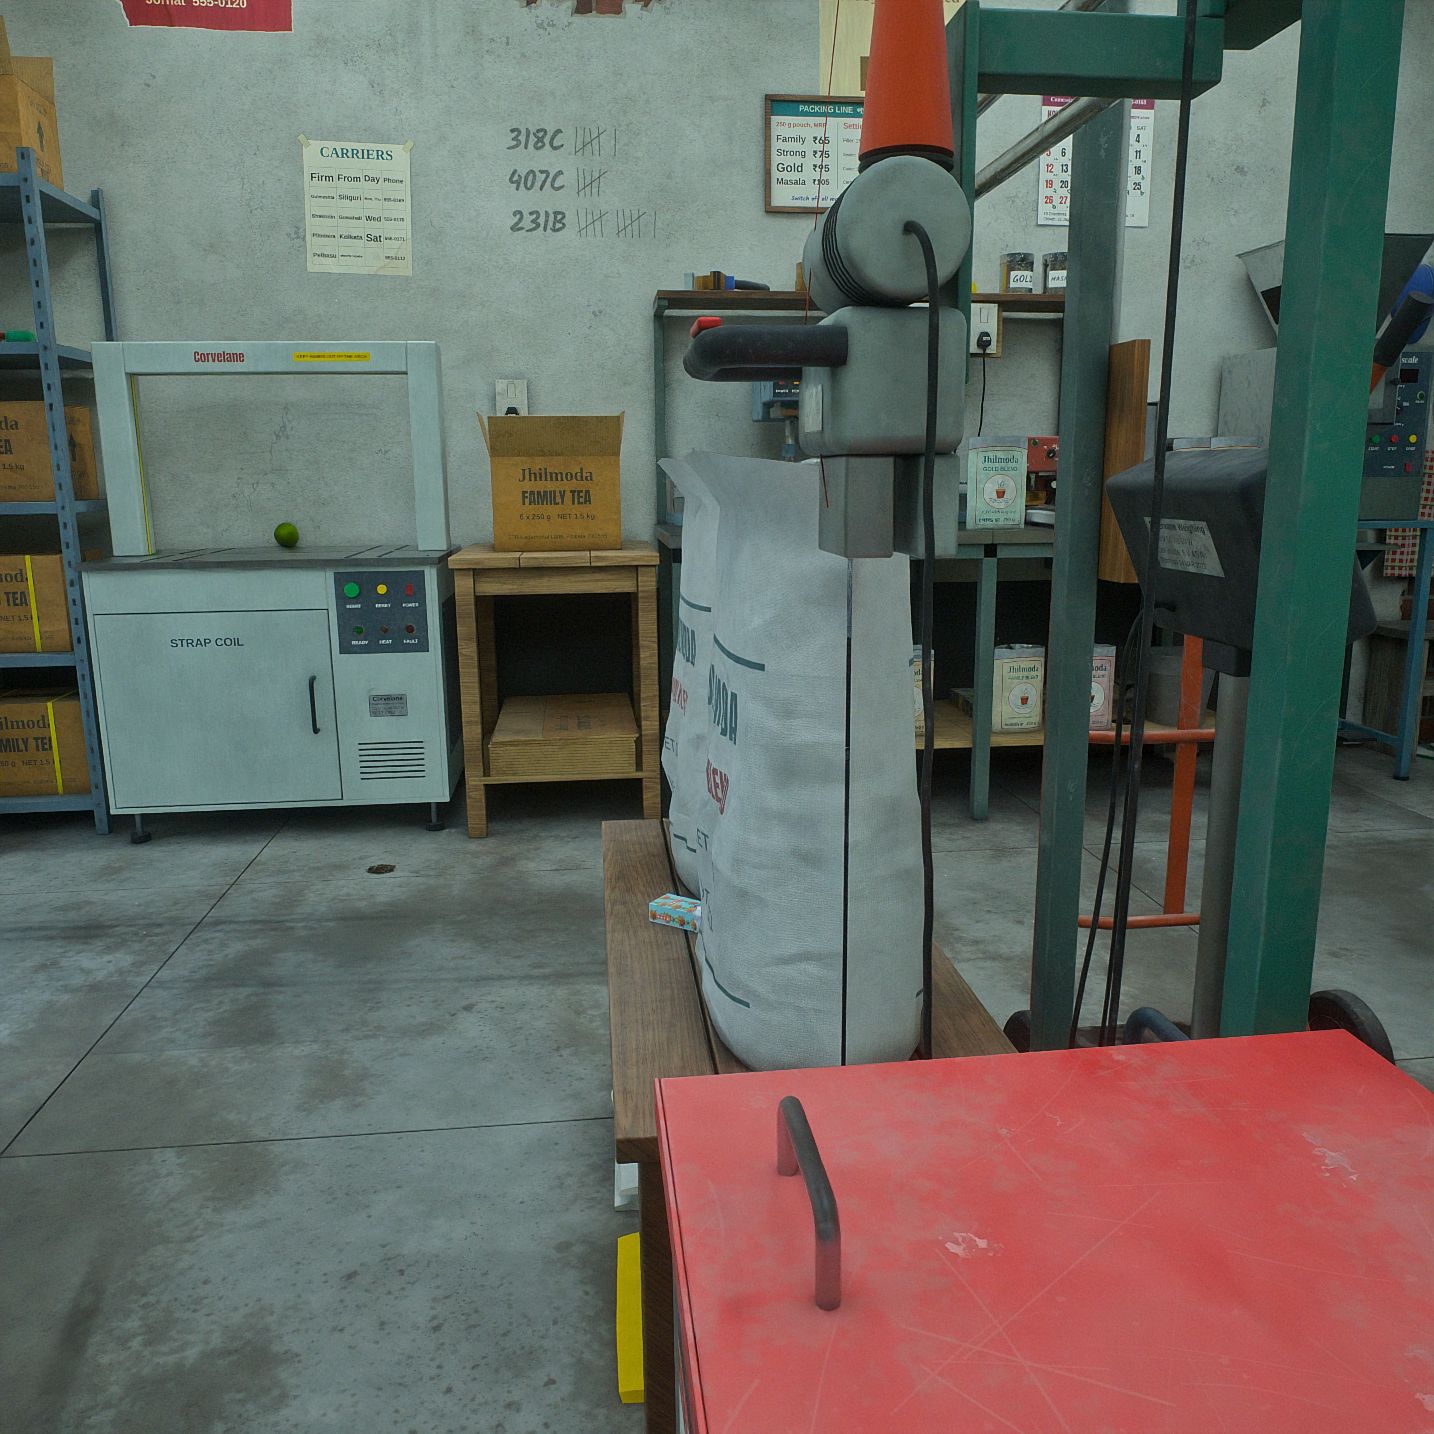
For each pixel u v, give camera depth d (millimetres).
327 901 2660
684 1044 1105
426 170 3359
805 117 3445
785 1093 611
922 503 747
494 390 3503
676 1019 1156
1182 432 3775
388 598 3013
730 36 3381
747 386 3587
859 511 753
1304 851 751
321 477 3496
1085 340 1282
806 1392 411
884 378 718
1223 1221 502
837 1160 551
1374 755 3919
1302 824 747
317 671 3029
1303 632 720
